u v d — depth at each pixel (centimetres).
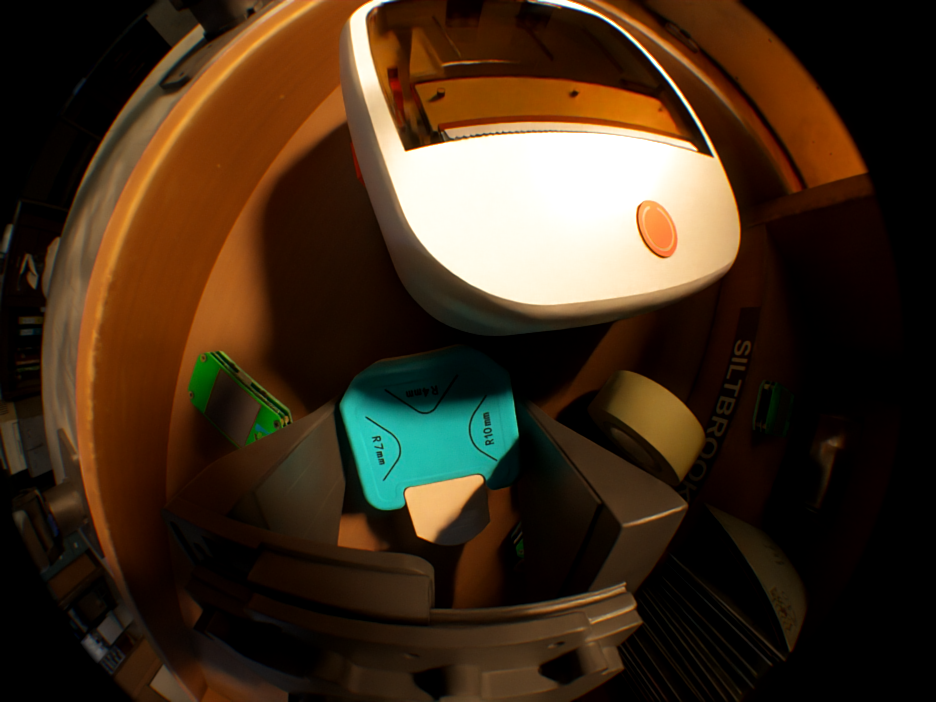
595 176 5.0
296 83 7.9
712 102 6.1
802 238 6.4
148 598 7.6
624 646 7.7
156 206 5.7
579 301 5.3
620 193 5.1
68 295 9.4
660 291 5.4
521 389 12.4
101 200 9.1
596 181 5.0
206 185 7.6
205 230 9.1
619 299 5.4
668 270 5.4
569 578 5.5
